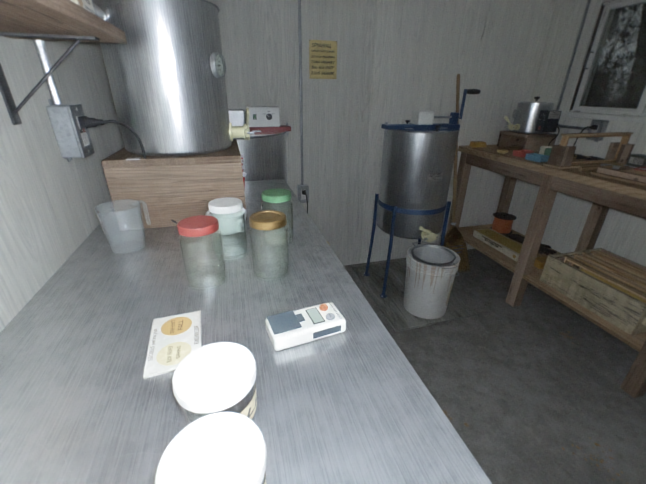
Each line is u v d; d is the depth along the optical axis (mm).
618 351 1753
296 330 493
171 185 877
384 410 400
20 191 603
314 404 407
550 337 1846
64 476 327
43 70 711
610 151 1849
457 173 2484
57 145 751
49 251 674
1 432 368
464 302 2111
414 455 351
